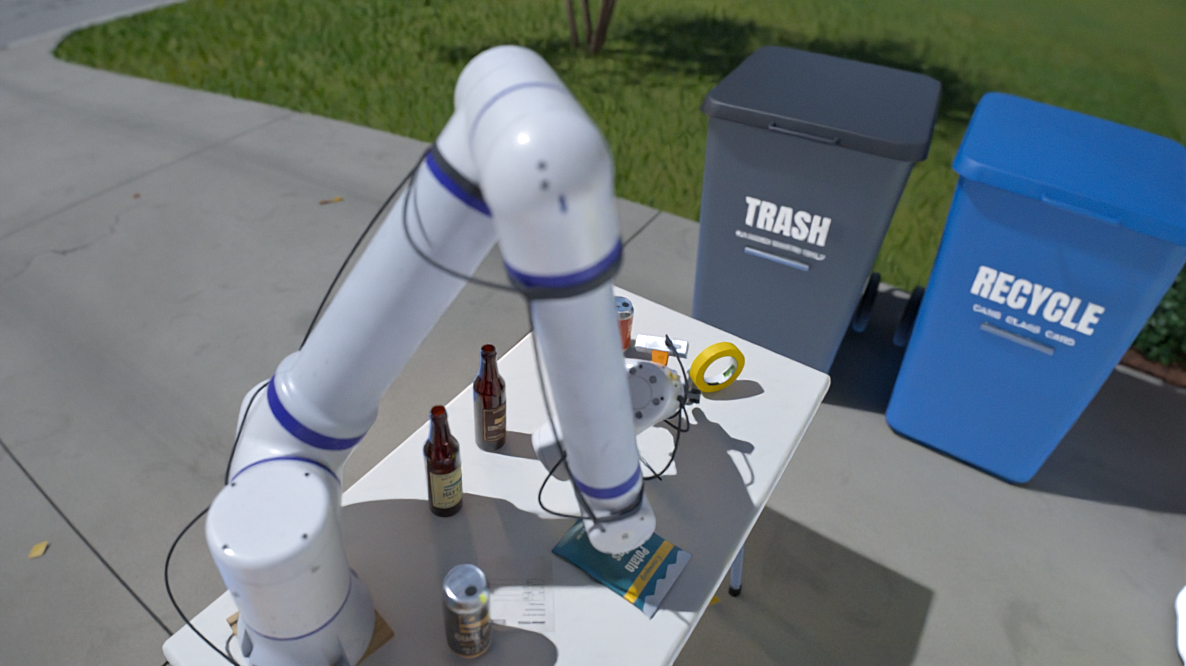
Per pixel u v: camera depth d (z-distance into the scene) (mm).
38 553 1878
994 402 1992
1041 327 1801
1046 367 1841
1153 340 2509
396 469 1266
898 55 5774
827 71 2277
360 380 904
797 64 2332
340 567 892
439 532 1156
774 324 2335
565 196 644
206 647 976
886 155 1824
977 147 1788
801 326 2280
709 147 2147
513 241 694
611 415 850
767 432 1342
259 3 9091
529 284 720
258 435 952
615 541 983
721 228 2256
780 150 2010
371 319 864
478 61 826
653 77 5295
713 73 5423
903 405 2204
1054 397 1863
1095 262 1636
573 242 677
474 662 972
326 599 872
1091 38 6612
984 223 1778
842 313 2179
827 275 2132
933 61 5673
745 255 2259
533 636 1006
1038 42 6317
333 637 916
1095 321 1698
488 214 808
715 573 1092
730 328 2446
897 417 2242
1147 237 1528
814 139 1870
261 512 840
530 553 1124
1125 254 1579
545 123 649
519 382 1457
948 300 1942
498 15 7285
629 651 986
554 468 1054
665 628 1015
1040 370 1856
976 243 1816
